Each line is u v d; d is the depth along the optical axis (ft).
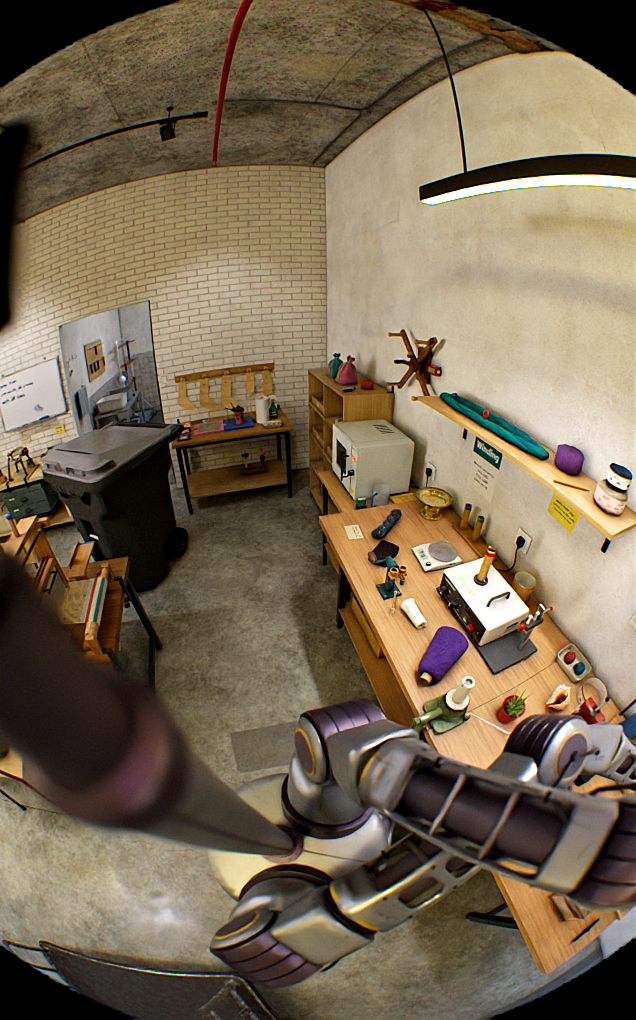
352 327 8.689
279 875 1.196
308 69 1.945
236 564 9.096
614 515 2.414
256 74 2.007
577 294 2.449
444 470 6.093
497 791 0.737
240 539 9.947
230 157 5.880
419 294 5.436
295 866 1.289
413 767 0.992
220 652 6.857
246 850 0.592
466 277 4.124
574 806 0.469
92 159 3.593
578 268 2.260
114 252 7.218
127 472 6.585
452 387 5.331
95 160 3.711
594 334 2.453
